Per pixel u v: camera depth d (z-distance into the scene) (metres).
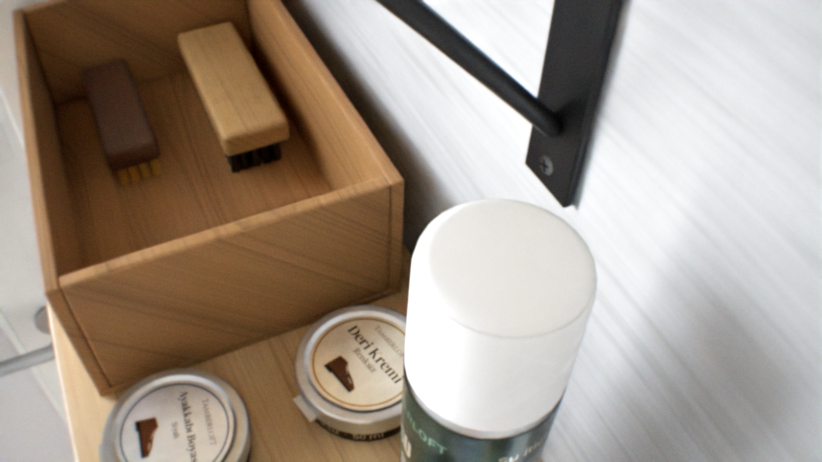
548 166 0.261
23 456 1.032
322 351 0.370
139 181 0.478
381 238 0.387
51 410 0.991
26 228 0.747
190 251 0.331
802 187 0.165
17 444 1.007
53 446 1.049
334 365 0.364
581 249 0.193
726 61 0.175
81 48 0.512
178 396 0.348
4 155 0.677
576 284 0.184
